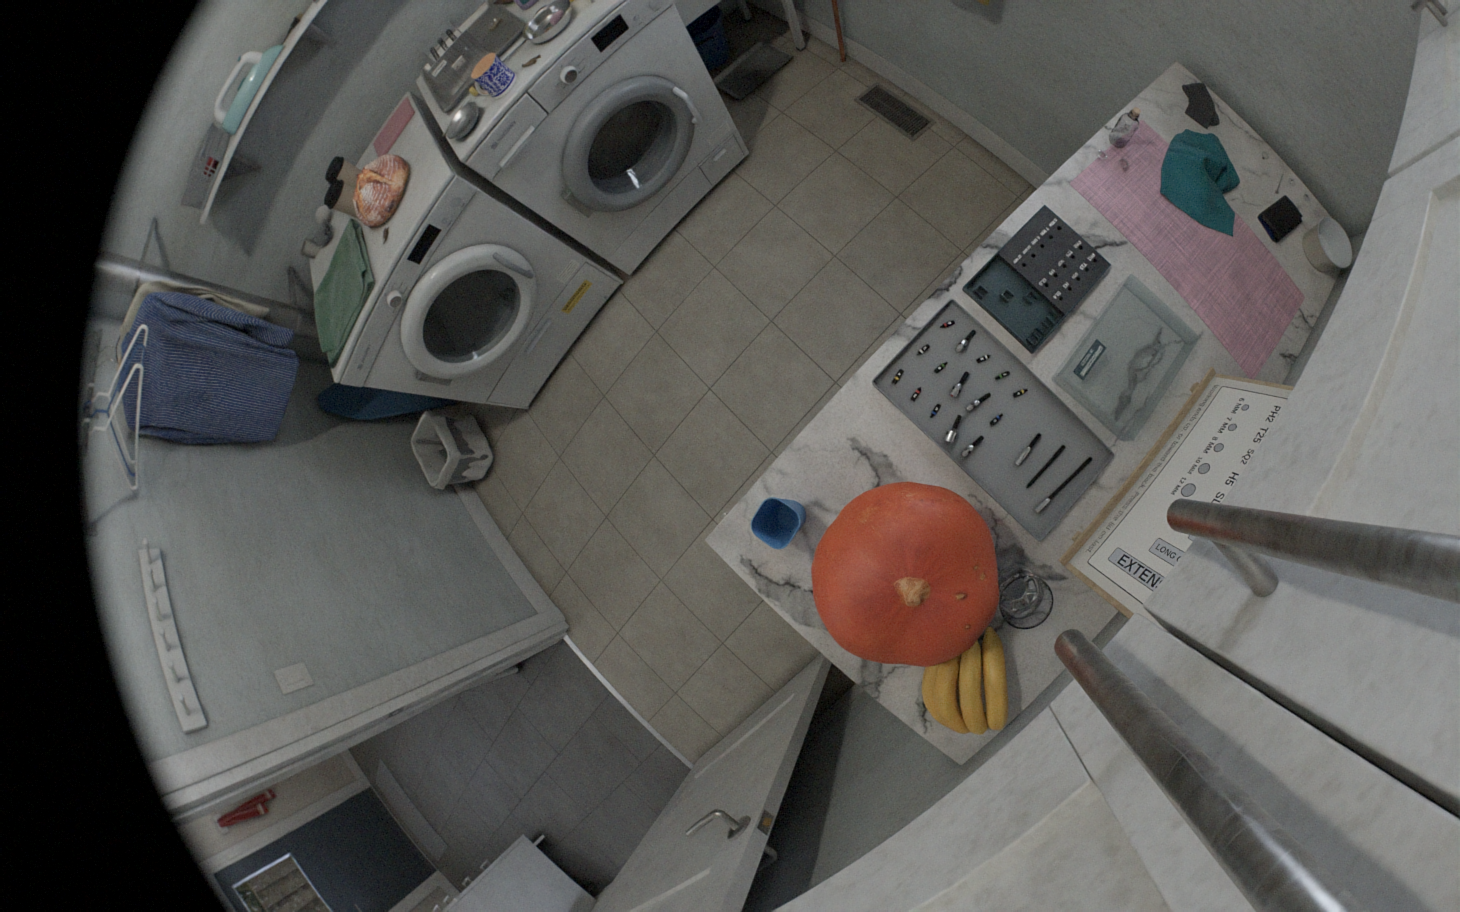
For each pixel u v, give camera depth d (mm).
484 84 676
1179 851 80
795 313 1679
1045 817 130
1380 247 173
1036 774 153
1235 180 754
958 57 1352
